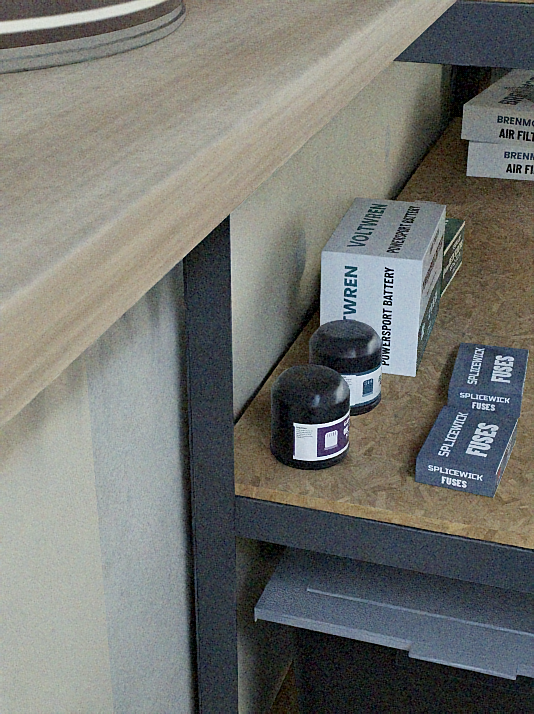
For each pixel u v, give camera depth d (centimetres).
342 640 104.4
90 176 20.8
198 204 22.3
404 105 165.3
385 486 94.1
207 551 97.9
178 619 101.8
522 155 164.0
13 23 27.5
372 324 110.0
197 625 101.9
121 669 90.4
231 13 35.1
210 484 94.8
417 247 108.8
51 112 24.8
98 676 86.3
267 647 133.3
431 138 190.1
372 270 107.6
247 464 97.1
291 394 94.0
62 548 77.3
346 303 109.8
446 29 73.8
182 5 34.2
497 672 96.4
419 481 94.4
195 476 94.9
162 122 24.0
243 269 105.8
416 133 177.0
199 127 23.7
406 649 100.3
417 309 108.1
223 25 33.4
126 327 82.1
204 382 90.7
